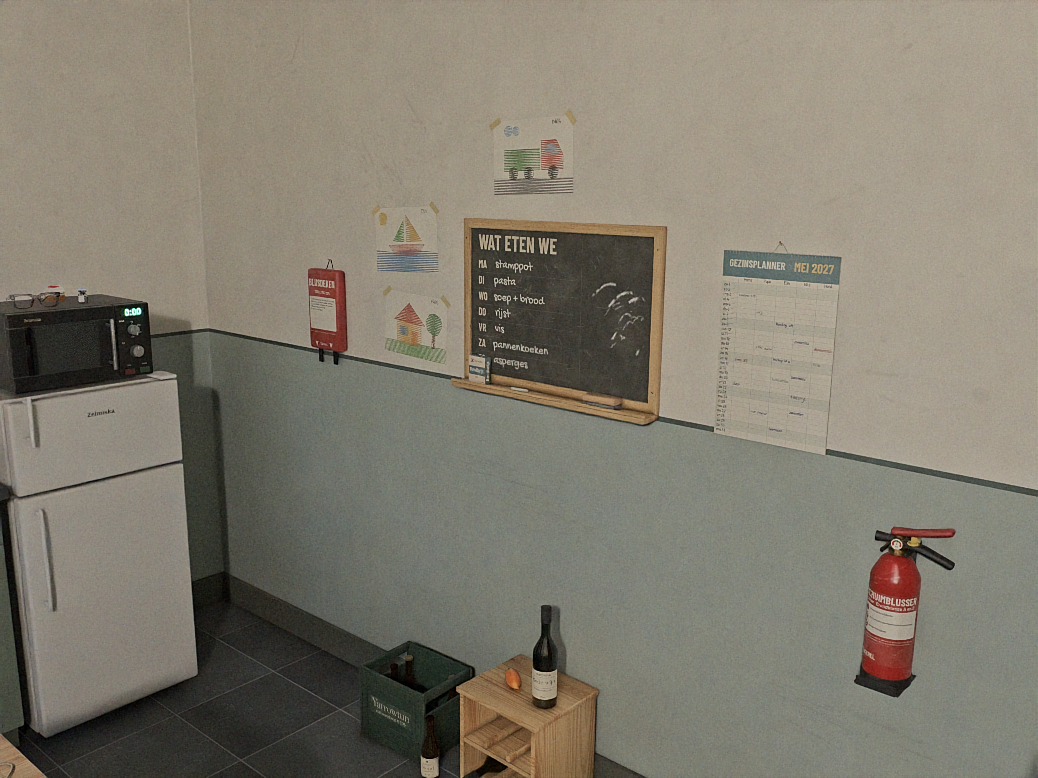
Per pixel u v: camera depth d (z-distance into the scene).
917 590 2.074
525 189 2.710
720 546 2.475
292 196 3.437
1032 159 1.861
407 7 2.909
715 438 2.433
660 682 2.677
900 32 1.984
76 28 3.376
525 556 2.949
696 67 2.303
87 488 3.034
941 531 2.031
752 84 2.216
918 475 2.106
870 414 2.156
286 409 3.675
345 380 3.403
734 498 2.424
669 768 2.705
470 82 2.789
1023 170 1.874
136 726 3.202
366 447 3.385
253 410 3.829
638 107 2.428
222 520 4.127
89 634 3.112
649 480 2.591
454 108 2.847
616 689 2.789
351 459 3.453
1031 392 1.928
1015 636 2.024
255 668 3.592
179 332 3.856
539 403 2.712
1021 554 1.990
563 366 2.712
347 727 3.211
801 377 2.247
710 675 2.560
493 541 3.032
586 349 2.648
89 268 3.539
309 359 3.525
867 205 2.086
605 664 2.802
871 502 2.187
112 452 3.079
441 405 3.092
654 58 2.375
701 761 2.626
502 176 2.761
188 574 3.363
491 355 2.892
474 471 3.039
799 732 2.408
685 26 2.305
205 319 3.937
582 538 2.783
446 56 2.835
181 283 3.831
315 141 3.301
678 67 2.335
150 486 3.200
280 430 3.724
